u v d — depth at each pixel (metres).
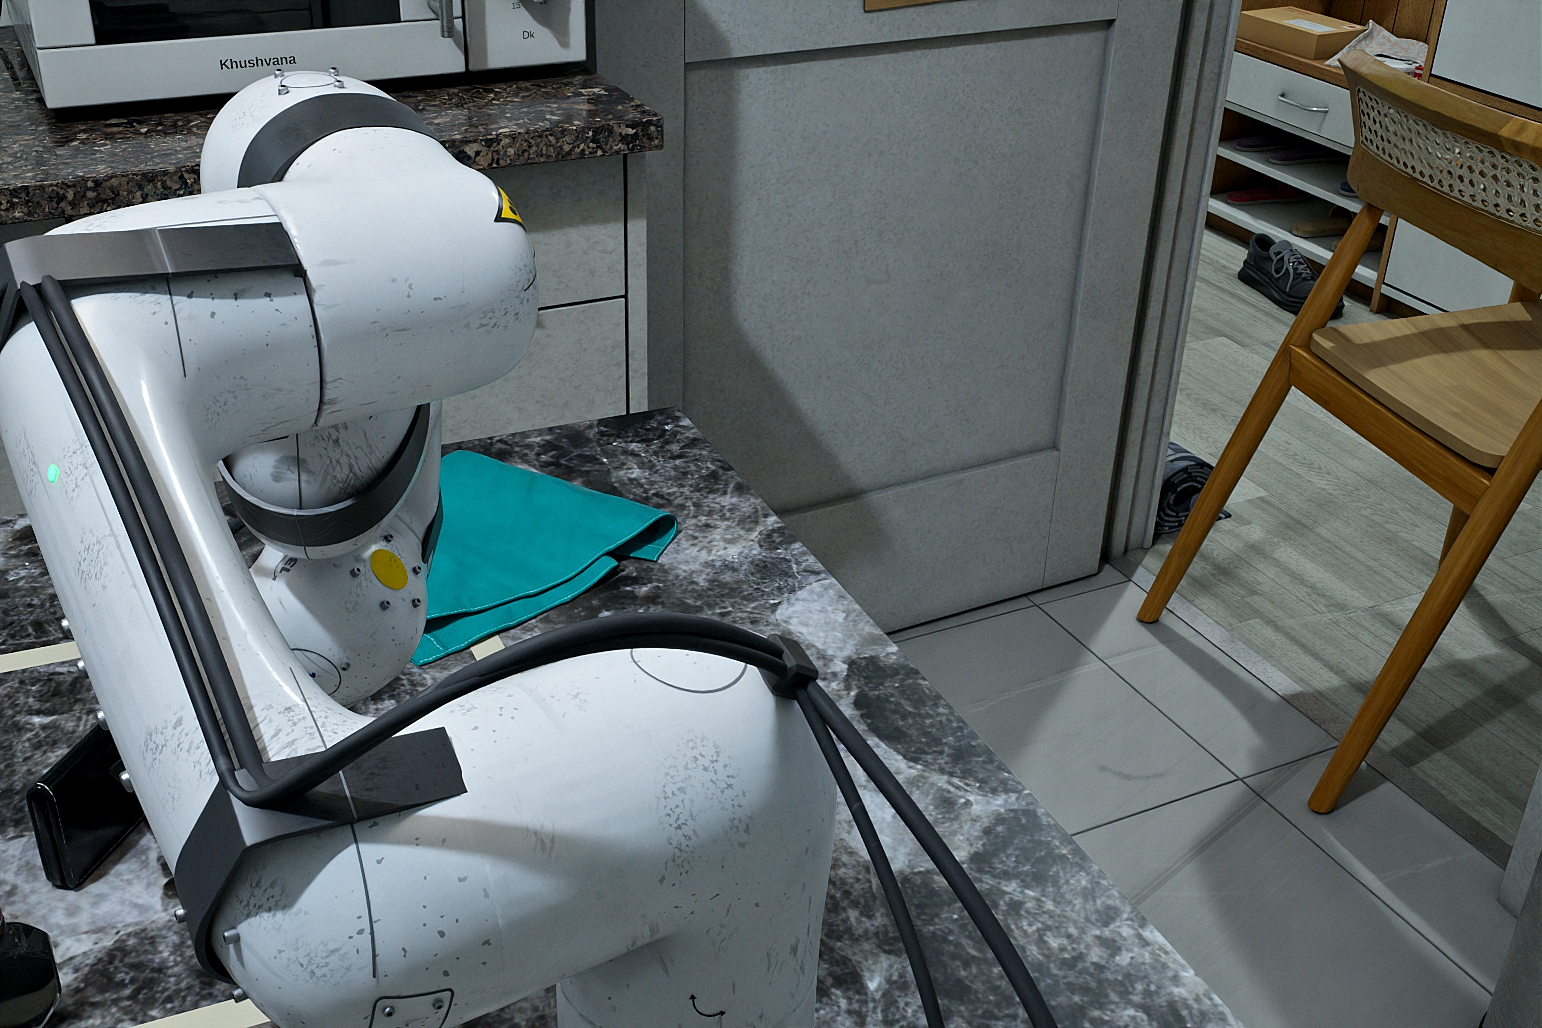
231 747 0.390
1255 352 3.307
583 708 0.421
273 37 1.359
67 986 0.744
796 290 2.025
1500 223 1.841
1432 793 2.075
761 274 1.989
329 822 0.377
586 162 1.428
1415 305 3.406
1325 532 2.664
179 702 0.398
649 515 1.103
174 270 0.473
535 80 1.487
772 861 0.439
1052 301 2.239
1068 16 2.022
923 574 2.333
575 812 0.404
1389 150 1.996
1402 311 3.492
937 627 2.383
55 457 0.439
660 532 1.115
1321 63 3.530
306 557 0.677
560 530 1.090
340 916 0.378
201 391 0.476
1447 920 1.877
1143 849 1.969
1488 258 1.866
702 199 1.903
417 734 0.401
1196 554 2.590
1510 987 1.607
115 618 0.416
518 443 1.231
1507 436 1.955
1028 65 2.043
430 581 1.020
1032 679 2.274
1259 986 1.778
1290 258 3.537
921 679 0.976
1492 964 1.818
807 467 2.160
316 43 1.377
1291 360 2.232
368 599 0.712
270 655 0.410
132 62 1.319
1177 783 2.082
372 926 0.379
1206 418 3.029
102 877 0.807
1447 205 1.910
